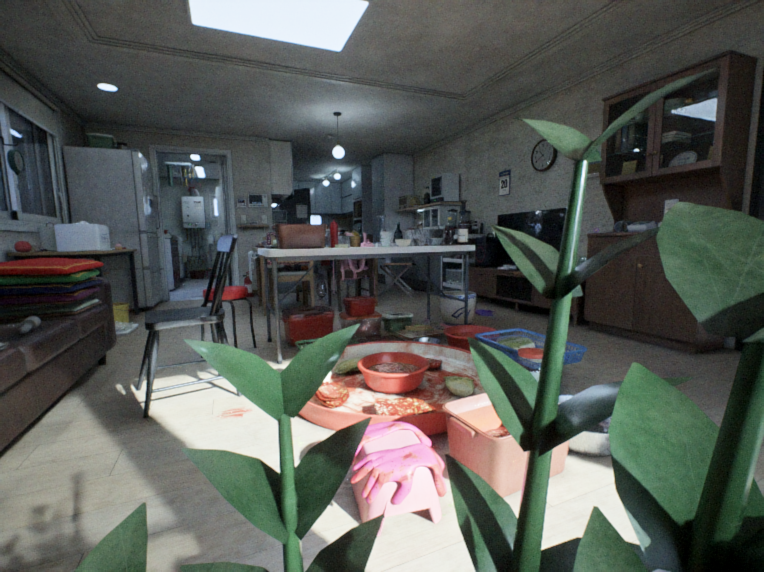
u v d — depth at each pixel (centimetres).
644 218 306.8
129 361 253.7
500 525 16.7
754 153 242.5
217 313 190.0
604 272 301.6
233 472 16.6
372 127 503.0
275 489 17.1
